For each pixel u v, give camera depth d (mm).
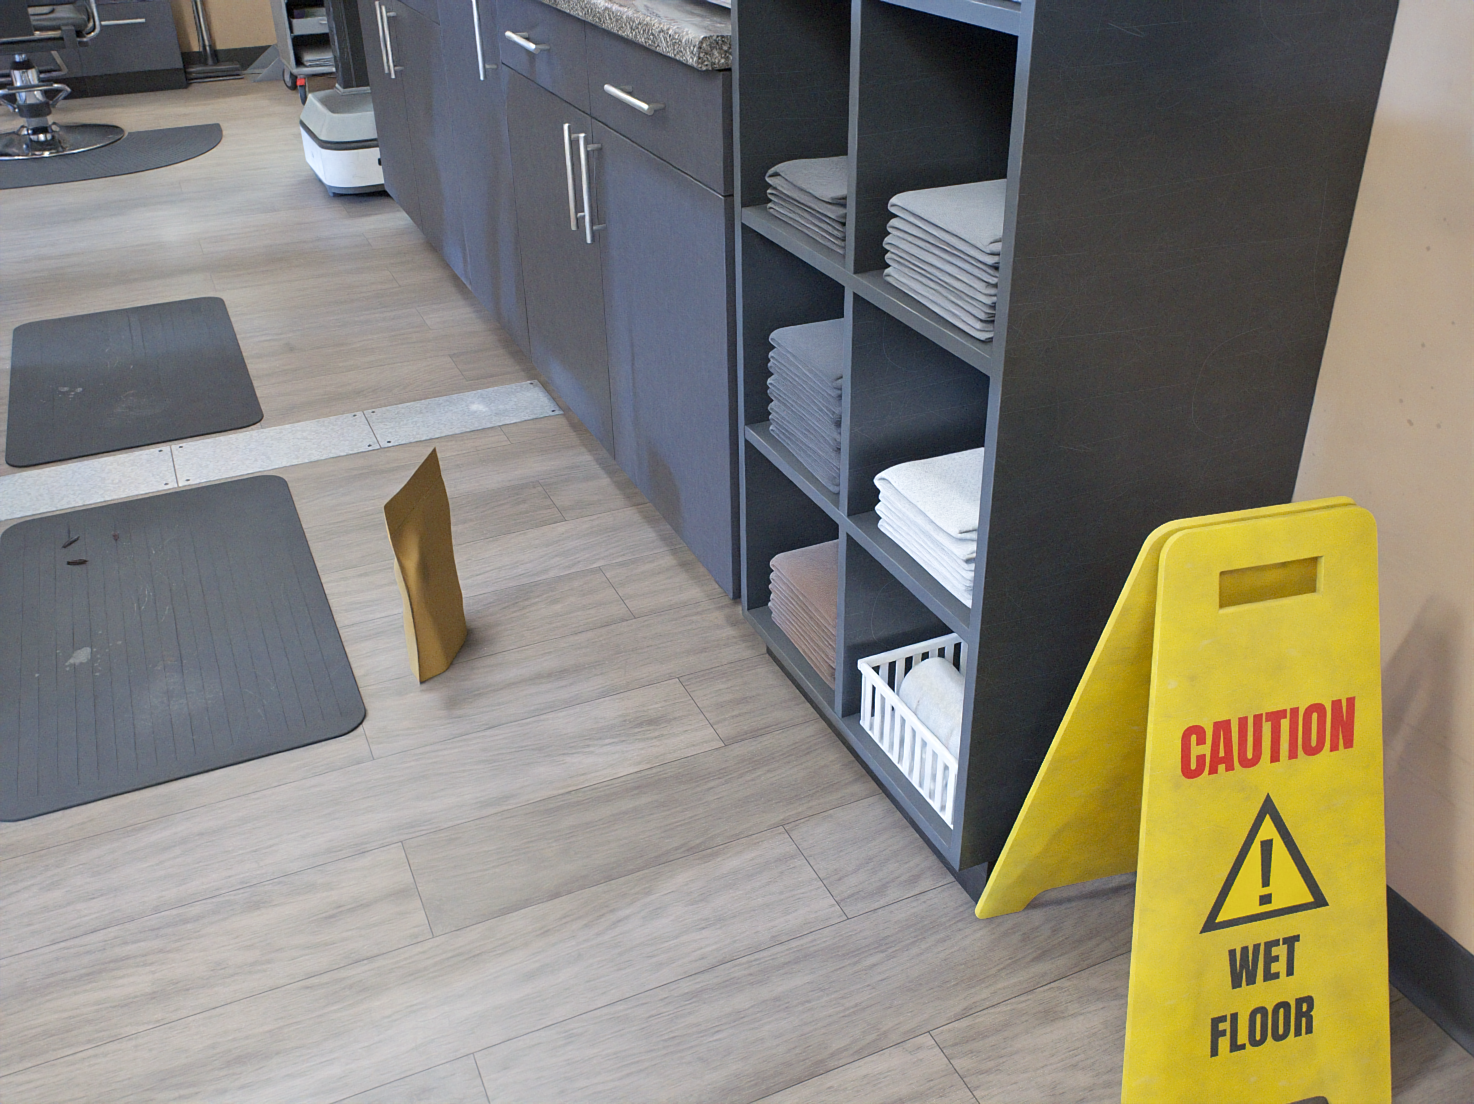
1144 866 1196
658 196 1910
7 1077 1402
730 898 1609
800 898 1607
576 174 2245
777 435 1787
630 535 2383
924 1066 1396
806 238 1566
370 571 2288
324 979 1510
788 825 1719
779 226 1609
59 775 1820
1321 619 1178
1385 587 1383
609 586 2234
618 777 1807
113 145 5003
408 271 3684
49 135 5004
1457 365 1247
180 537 2390
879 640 1716
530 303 2723
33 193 4452
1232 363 1340
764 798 1765
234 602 2197
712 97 1659
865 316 1483
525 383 2981
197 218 4165
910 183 1429
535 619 2150
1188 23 1134
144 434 2771
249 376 3034
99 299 3522
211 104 5645
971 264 1282
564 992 1489
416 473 1936
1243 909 1233
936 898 1604
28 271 3736
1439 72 1198
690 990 1488
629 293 2125
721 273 1757
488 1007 1472
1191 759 1180
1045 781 1383
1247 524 1138
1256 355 1349
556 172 2349
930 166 1430
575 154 2225
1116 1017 1447
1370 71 1241
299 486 2569
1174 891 1210
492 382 2997
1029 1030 1434
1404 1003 1457
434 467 2000
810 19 1607
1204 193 1225
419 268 3705
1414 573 1345
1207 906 1223
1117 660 1258
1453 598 1308
